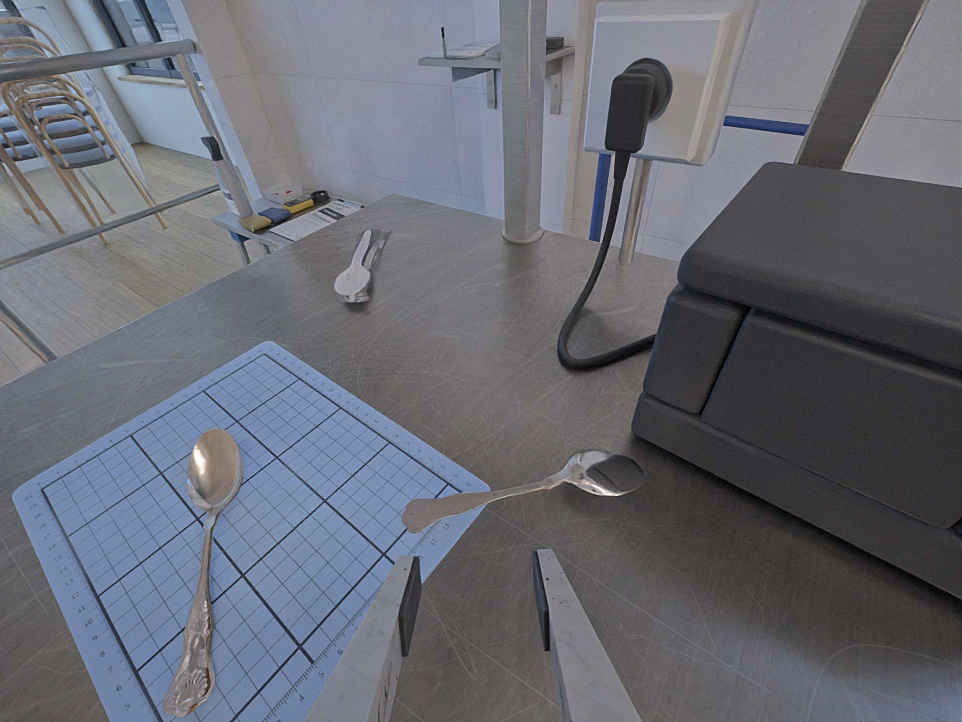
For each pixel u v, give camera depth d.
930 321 0.136
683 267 0.178
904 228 0.177
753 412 0.193
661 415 0.231
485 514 0.229
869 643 0.176
